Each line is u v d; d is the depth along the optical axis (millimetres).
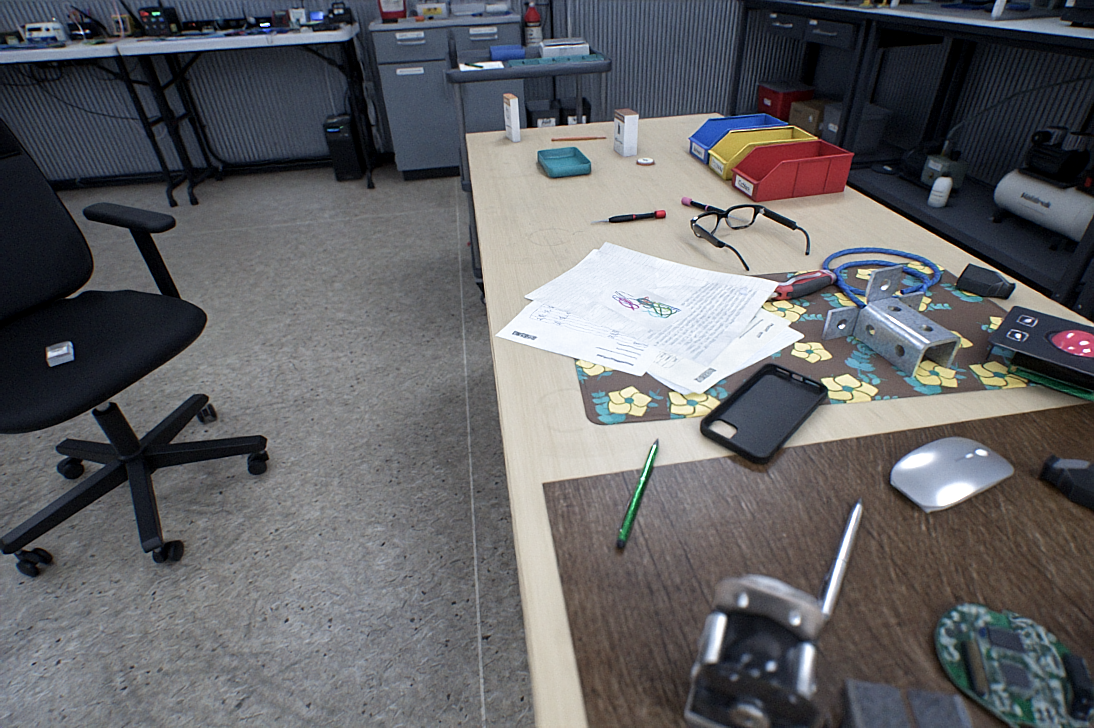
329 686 1143
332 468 1639
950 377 651
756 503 517
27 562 1362
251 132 3903
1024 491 515
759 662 312
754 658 315
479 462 1634
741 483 537
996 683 378
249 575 1361
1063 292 1953
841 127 2999
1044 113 2587
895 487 525
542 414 632
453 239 2949
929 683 386
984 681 379
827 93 4106
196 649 1217
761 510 510
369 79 3836
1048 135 2187
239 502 1549
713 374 671
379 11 3586
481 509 1494
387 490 1562
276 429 1789
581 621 433
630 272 896
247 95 3781
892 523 493
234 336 2256
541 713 382
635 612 437
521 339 757
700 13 3922
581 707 384
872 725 311
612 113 4199
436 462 1641
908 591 441
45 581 1371
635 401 640
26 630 1270
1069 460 511
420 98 3447
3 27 3395
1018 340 632
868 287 697
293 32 3159
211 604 1303
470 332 2206
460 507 1502
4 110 3622
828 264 896
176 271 2774
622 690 391
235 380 2013
